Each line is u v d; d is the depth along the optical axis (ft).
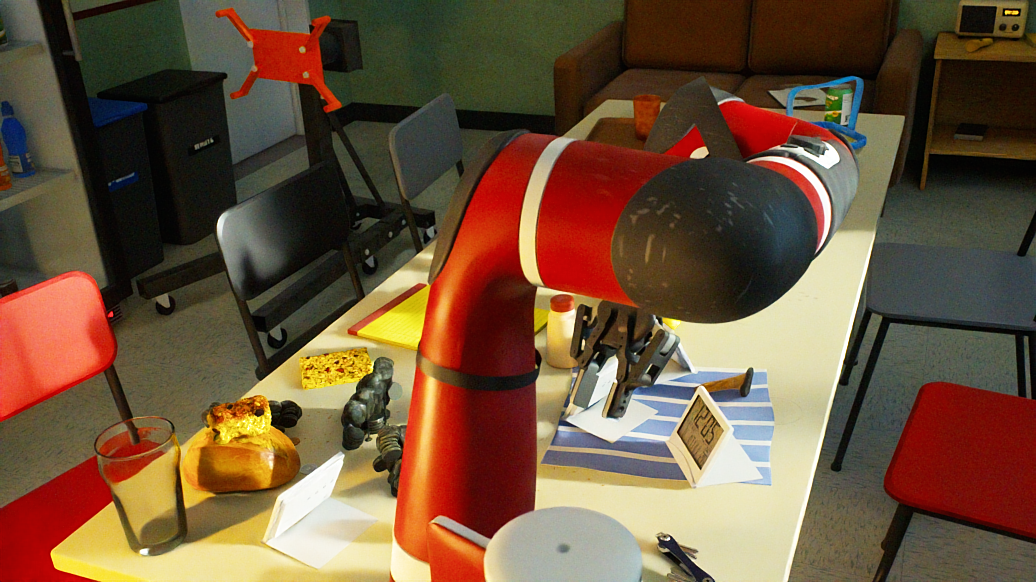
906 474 5.910
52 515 5.940
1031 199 13.771
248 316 7.216
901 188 14.394
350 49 11.868
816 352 5.308
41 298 6.008
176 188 13.274
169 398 10.026
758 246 1.999
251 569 3.969
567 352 5.235
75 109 10.368
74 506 6.008
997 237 12.669
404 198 8.897
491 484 2.377
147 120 12.907
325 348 5.599
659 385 5.073
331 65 11.993
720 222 1.996
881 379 9.732
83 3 12.876
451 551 2.050
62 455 9.202
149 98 12.711
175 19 14.388
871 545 7.592
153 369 10.578
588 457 4.536
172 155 13.076
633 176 2.105
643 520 4.125
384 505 4.295
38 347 6.012
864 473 8.398
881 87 12.598
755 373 5.131
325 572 3.932
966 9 13.942
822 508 8.010
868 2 14.065
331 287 12.232
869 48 14.165
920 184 14.273
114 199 12.240
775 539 3.983
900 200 13.973
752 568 3.839
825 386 4.998
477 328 2.285
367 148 17.330
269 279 7.364
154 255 13.002
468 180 2.252
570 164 2.159
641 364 3.282
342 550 4.044
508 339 2.341
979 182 14.459
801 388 4.991
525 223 2.161
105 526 4.260
